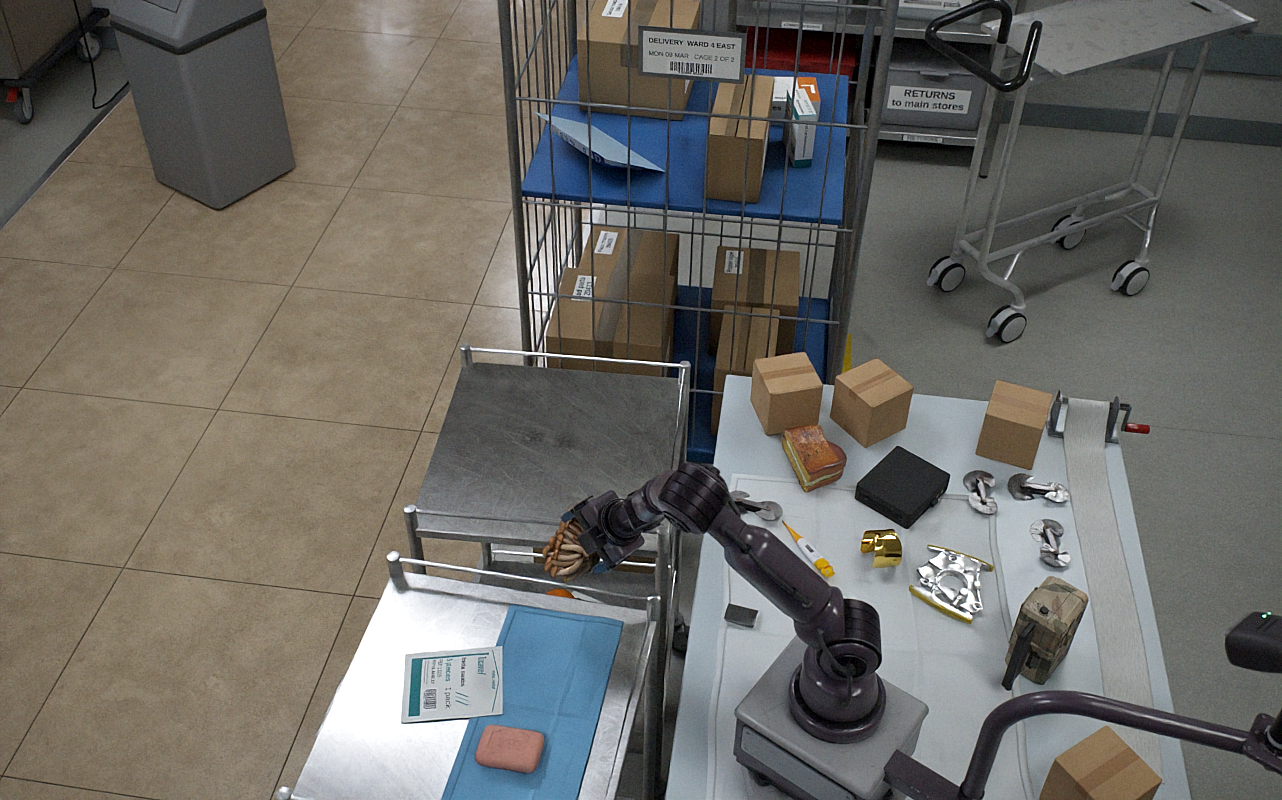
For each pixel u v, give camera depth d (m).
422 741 1.847
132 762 2.775
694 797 1.785
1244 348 3.927
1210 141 4.888
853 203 3.109
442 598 2.047
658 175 2.902
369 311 3.998
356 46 5.370
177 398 3.674
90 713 2.867
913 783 1.611
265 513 3.339
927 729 1.874
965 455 2.317
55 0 4.823
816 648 1.577
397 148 4.750
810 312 3.730
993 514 2.205
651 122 3.085
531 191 2.844
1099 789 1.688
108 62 5.225
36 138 4.760
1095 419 2.340
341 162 4.667
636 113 3.100
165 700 2.897
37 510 3.334
